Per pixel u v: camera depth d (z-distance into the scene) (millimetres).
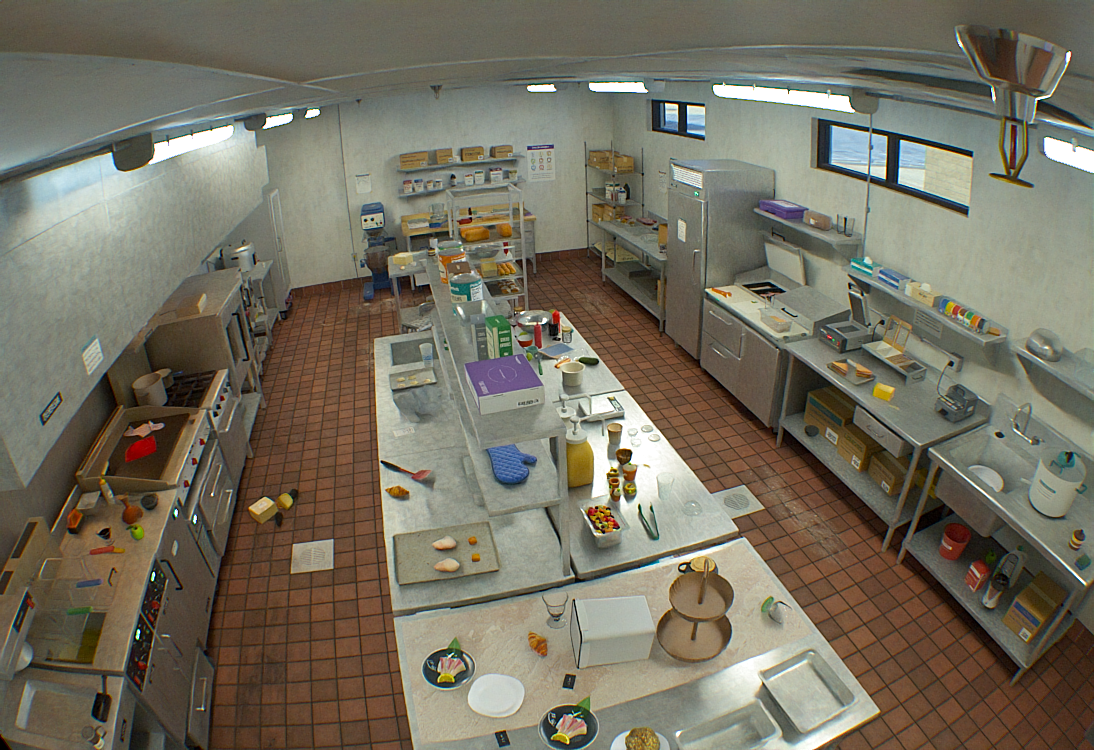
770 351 4546
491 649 2062
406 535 2640
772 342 4641
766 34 491
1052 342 2440
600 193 8876
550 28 511
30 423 1171
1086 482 2306
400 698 2736
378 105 7893
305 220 8268
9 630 1192
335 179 8158
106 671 1693
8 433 1046
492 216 8403
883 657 2690
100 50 192
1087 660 2090
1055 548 2056
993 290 3050
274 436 5136
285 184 7963
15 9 88
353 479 4555
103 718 1471
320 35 372
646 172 8080
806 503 4034
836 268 4671
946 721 2165
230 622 3115
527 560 2507
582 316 7409
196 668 2458
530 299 8019
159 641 2156
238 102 1158
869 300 4326
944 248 3430
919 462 3938
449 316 3087
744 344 4920
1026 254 2718
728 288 5428
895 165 3868
